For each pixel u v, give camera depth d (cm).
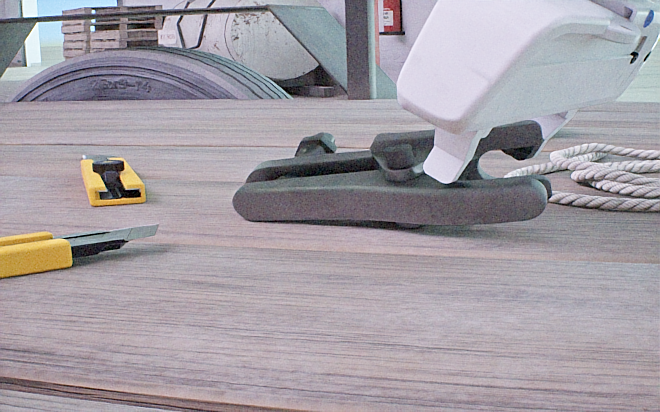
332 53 155.8
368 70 141.5
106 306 36.9
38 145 94.1
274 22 778.6
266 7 147.3
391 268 42.0
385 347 31.5
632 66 51.7
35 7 2001.9
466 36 38.0
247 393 27.7
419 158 49.8
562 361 29.6
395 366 29.7
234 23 770.4
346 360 30.4
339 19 833.9
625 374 28.3
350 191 49.5
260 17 772.9
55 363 30.4
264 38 778.3
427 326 33.7
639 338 31.5
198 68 160.2
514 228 50.0
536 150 52.5
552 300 36.4
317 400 27.1
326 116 116.1
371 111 121.7
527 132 50.4
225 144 89.8
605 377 28.1
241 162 77.9
